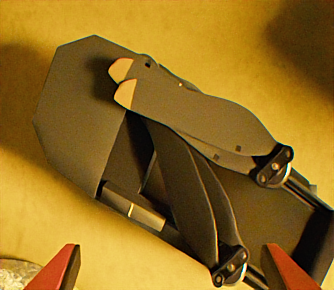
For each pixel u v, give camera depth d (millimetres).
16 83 315
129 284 313
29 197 327
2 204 336
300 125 256
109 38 287
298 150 259
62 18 295
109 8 283
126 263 312
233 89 267
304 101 252
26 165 324
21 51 309
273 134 263
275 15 248
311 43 244
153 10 274
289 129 259
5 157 328
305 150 258
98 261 318
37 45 305
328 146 252
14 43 310
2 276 296
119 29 284
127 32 283
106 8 284
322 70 245
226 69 266
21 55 310
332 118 248
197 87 274
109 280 318
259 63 258
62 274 132
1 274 296
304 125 255
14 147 324
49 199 322
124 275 314
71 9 292
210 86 271
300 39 246
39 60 306
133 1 277
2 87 319
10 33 310
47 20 299
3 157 329
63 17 295
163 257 302
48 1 296
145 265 307
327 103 247
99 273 320
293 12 244
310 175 259
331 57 241
